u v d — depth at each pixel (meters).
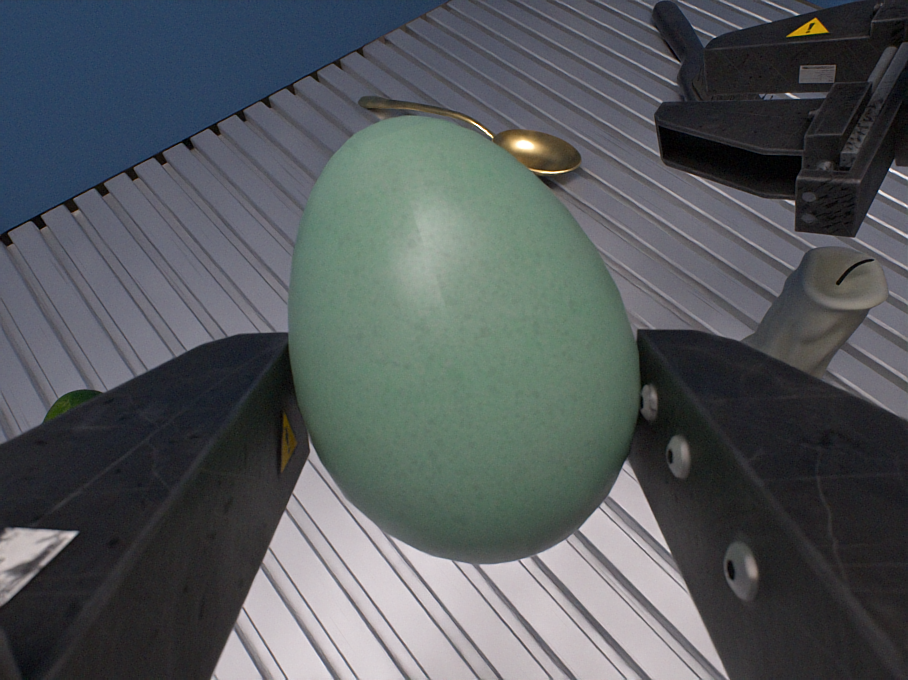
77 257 0.521
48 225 0.544
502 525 0.088
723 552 0.071
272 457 0.094
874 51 0.264
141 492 0.064
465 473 0.082
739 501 0.067
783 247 0.484
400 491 0.086
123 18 0.497
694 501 0.080
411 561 0.371
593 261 0.091
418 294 0.079
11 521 0.060
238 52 0.578
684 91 0.573
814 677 0.053
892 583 0.050
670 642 0.350
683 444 0.083
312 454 0.425
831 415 0.077
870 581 0.050
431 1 0.688
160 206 0.567
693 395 0.082
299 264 0.091
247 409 0.084
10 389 0.454
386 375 0.080
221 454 0.075
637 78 0.608
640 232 0.501
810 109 0.235
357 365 0.082
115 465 0.069
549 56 0.636
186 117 0.584
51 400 0.461
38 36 0.467
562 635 0.344
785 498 0.061
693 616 0.346
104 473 0.067
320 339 0.086
